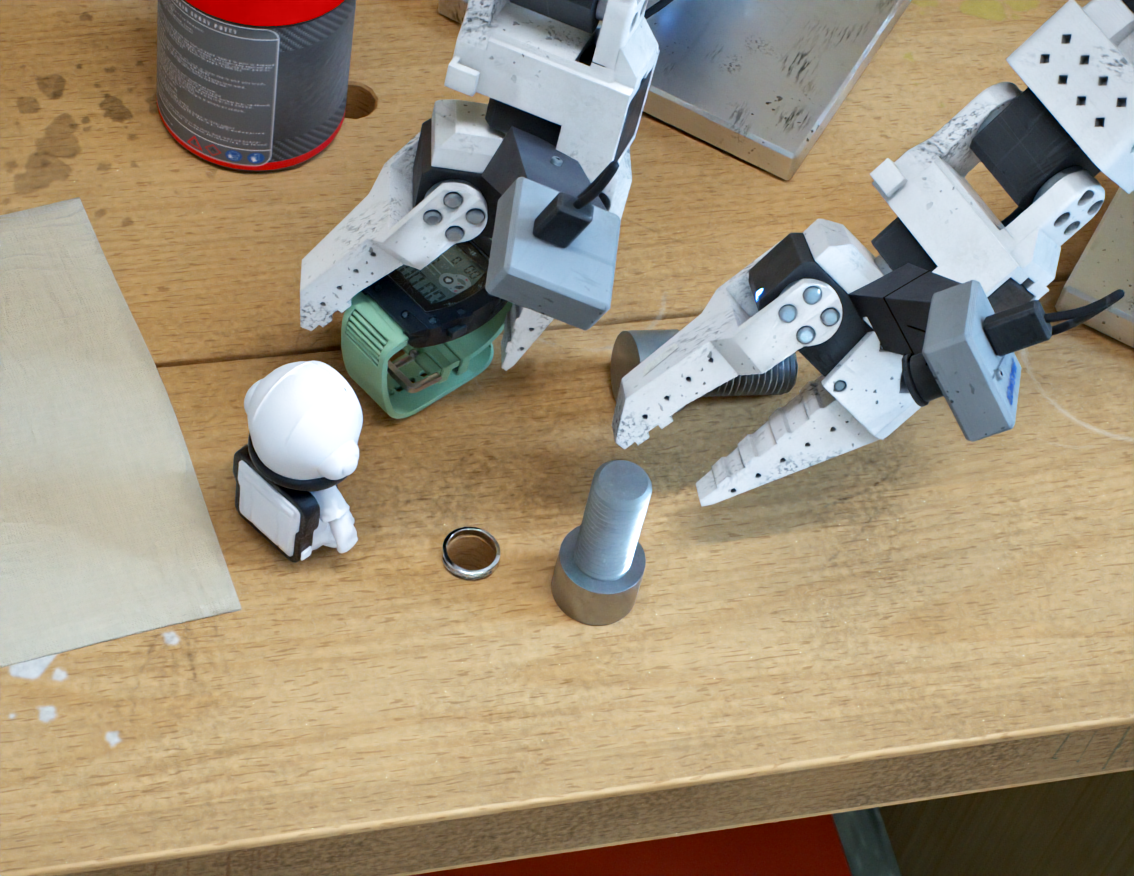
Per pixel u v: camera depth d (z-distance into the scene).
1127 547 0.949
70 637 0.863
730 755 0.875
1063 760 0.923
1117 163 0.819
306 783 0.847
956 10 1.096
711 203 1.015
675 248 0.999
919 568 0.930
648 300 0.983
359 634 0.881
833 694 0.895
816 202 1.023
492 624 0.891
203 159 0.987
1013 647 0.917
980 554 0.938
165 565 0.884
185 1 0.926
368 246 0.868
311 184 0.991
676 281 0.990
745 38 1.046
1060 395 0.985
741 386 0.948
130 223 0.968
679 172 1.022
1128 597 0.936
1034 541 0.944
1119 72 0.816
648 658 0.892
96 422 0.913
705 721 0.881
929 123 1.057
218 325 0.947
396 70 1.031
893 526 0.939
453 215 0.847
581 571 0.883
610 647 0.893
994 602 0.927
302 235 0.976
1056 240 0.842
